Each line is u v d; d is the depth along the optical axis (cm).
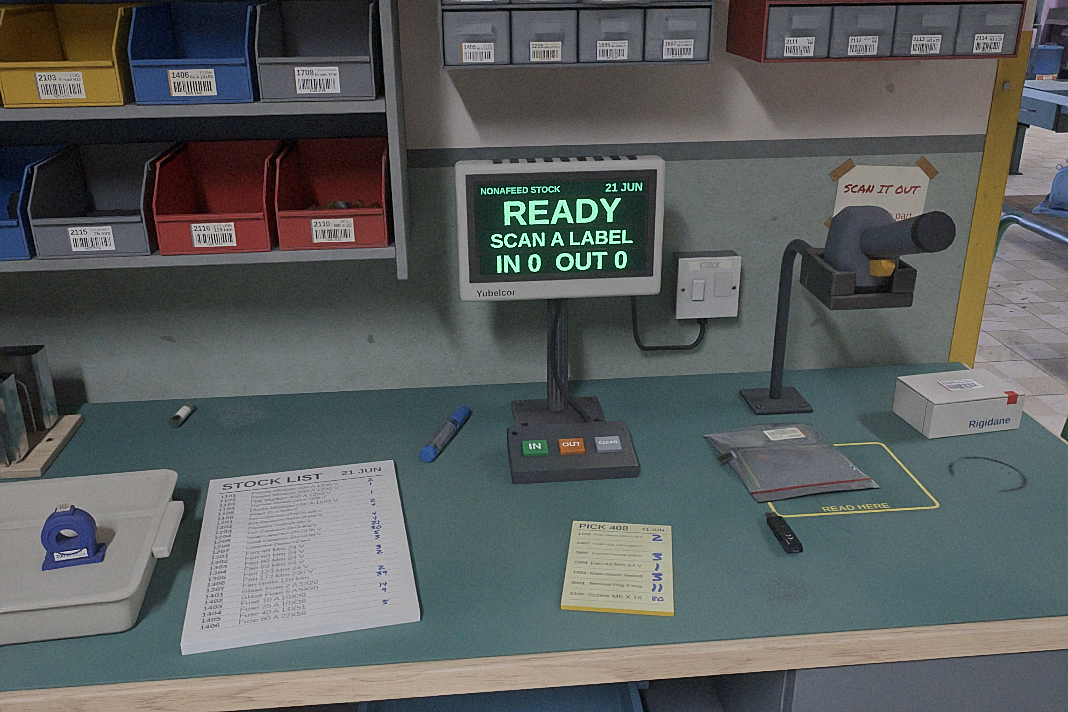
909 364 143.9
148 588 94.2
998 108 131.8
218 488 109.5
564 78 125.0
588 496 109.5
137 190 123.3
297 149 123.1
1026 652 90.0
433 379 139.3
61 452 120.5
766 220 135.0
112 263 108.4
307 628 86.8
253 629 86.4
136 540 101.3
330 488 109.3
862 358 144.7
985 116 132.3
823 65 127.5
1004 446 119.7
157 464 117.4
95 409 132.0
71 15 114.7
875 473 113.7
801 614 89.5
